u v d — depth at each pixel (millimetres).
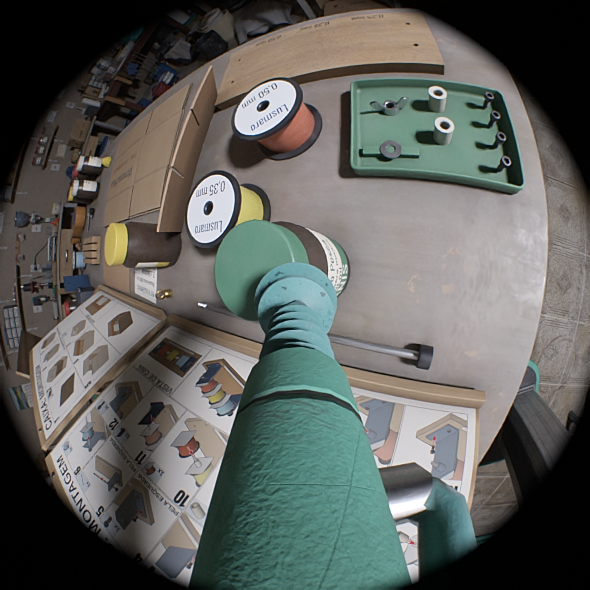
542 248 120
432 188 168
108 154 534
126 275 433
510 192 126
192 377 241
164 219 234
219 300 294
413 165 169
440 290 176
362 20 133
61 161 1189
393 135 171
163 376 244
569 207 436
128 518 92
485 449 153
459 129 139
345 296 218
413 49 122
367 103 175
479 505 678
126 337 319
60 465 112
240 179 261
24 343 373
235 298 135
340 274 176
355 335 217
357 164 192
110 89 945
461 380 170
